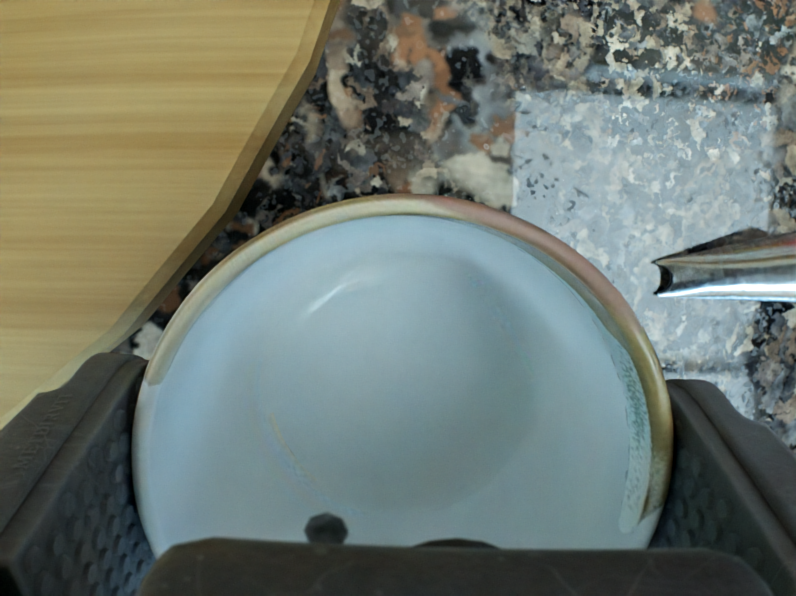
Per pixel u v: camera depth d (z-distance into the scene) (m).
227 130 0.118
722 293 0.133
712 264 0.133
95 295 0.122
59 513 0.066
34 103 0.116
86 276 0.121
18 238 0.120
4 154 0.117
